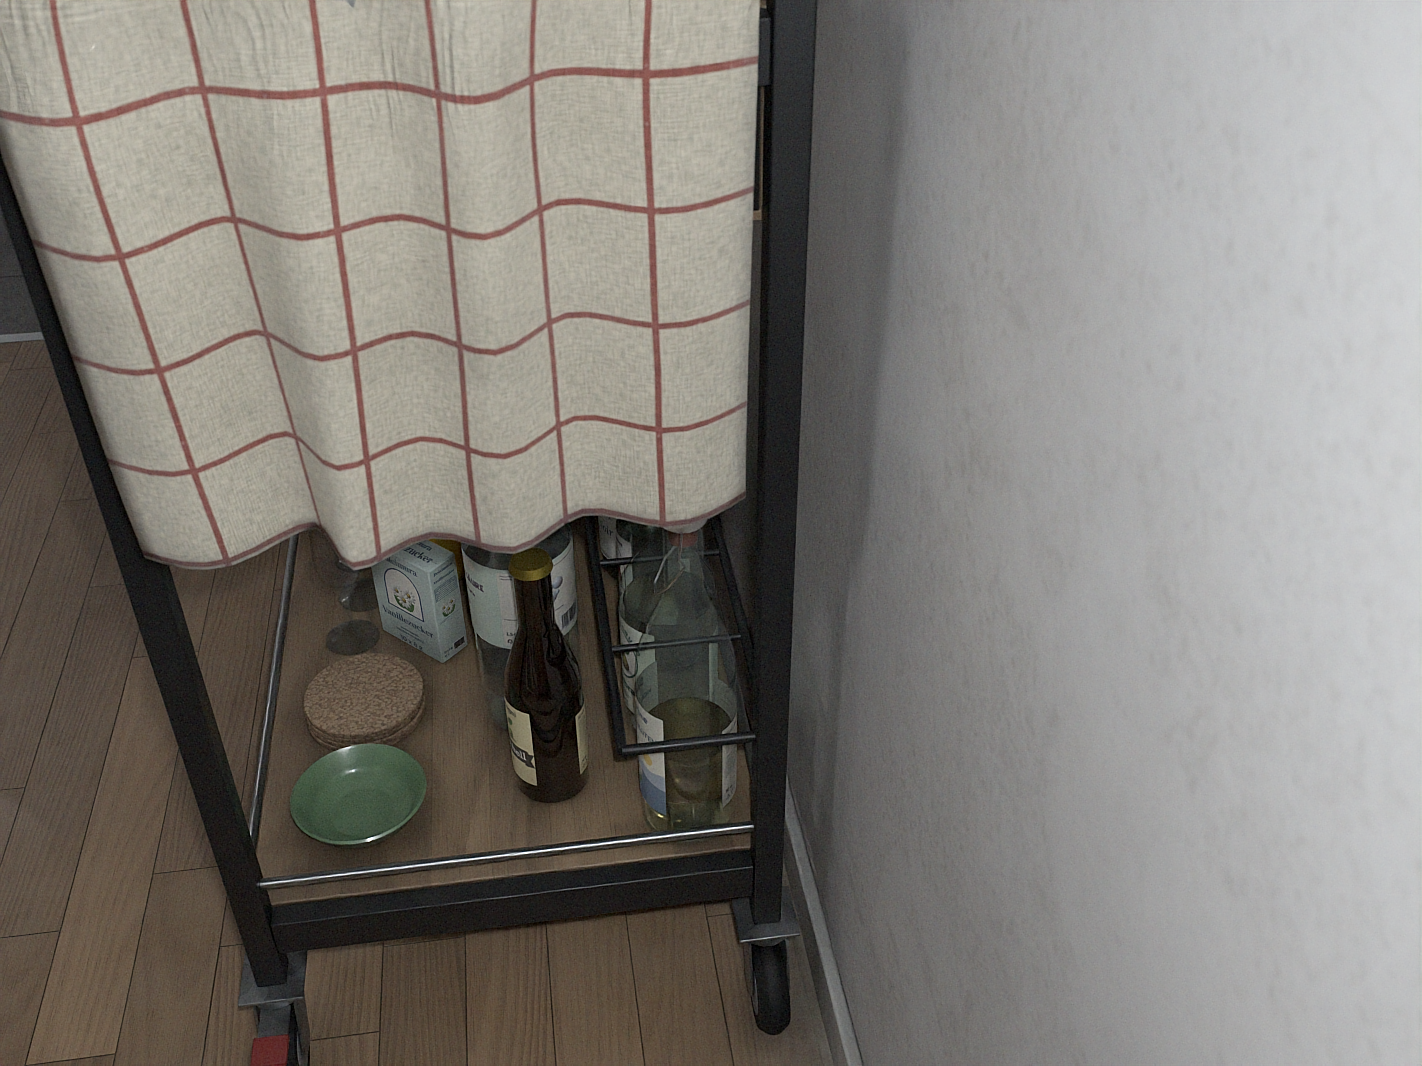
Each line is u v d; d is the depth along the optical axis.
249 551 0.739
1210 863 0.447
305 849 1.082
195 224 0.635
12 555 1.659
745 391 0.731
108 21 0.566
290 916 1.032
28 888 1.267
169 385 0.664
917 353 0.727
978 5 0.585
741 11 0.605
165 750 1.403
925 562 0.750
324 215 0.621
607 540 1.313
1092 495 0.514
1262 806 0.410
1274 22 0.364
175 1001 1.172
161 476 0.697
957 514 0.684
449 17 0.574
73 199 0.600
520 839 1.088
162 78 0.590
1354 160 0.335
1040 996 0.628
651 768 1.042
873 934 0.975
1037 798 0.606
